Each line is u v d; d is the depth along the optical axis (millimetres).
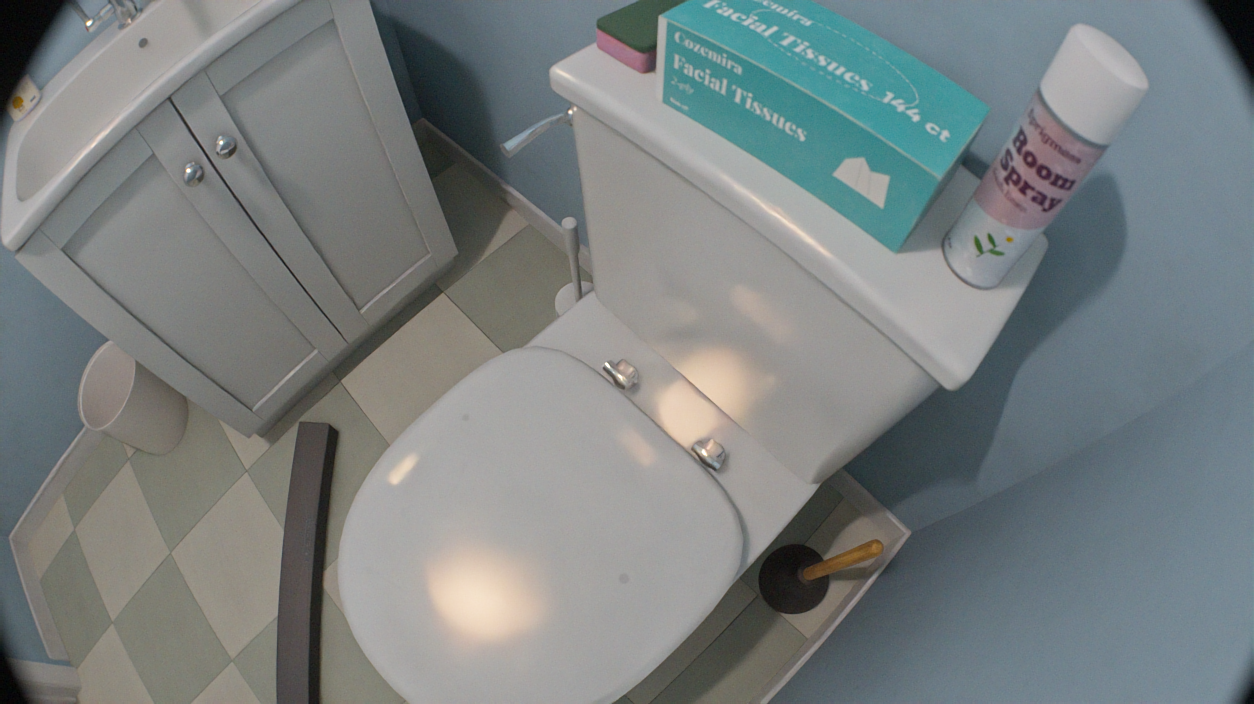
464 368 1270
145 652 982
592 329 846
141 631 1001
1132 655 259
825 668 851
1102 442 537
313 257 941
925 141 351
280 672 953
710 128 460
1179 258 347
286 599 1012
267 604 1059
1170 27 231
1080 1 280
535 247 1388
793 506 754
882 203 392
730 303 580
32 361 867
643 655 640
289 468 1176
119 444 1179
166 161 586
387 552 675
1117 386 488
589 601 660
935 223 433
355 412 1229
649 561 679
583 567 674
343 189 902
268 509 1139
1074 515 492
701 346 701
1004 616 481
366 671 1021
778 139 417
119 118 476
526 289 1344
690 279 606
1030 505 625
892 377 460
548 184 1204
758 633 1070
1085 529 449
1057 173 287
